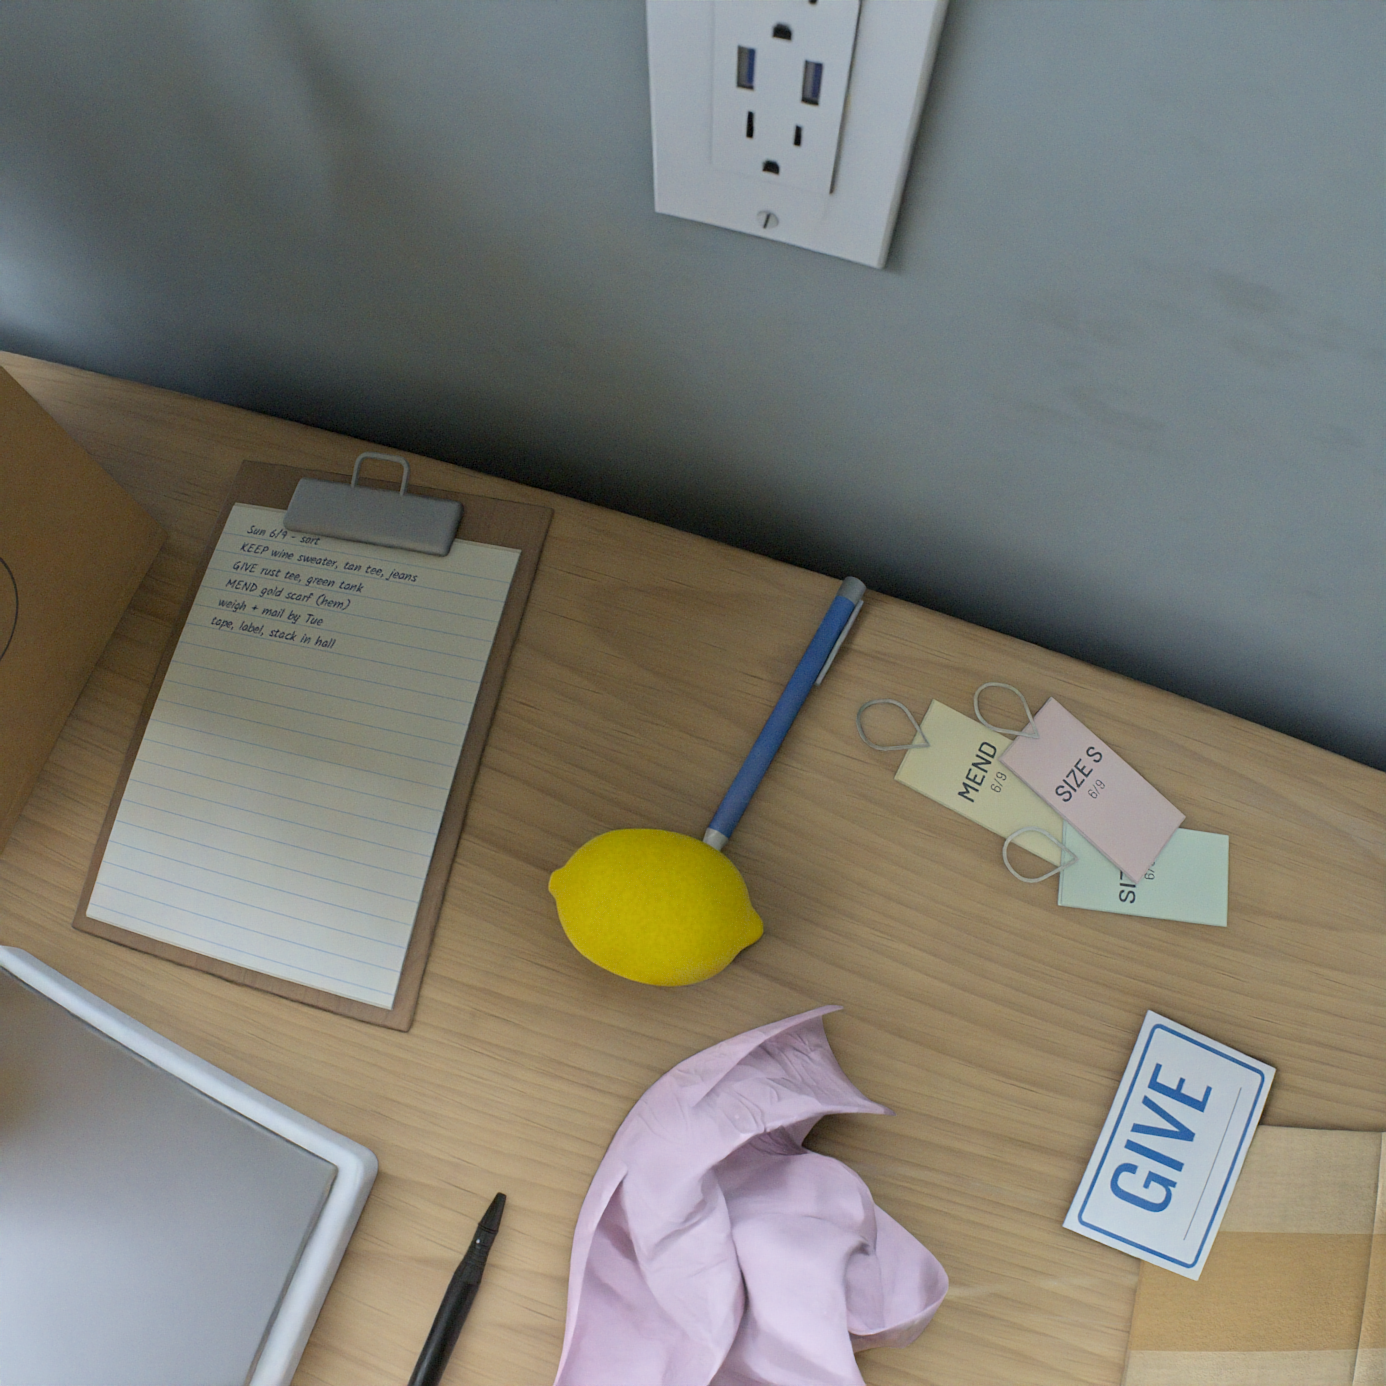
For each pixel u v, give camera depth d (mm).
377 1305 303
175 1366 259
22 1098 284
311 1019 334
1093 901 345
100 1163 279
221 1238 273
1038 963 341
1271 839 354
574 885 304
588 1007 337
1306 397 234
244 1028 333
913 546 391
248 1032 332
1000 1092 327
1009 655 377
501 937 344
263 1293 268
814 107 202
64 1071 288
